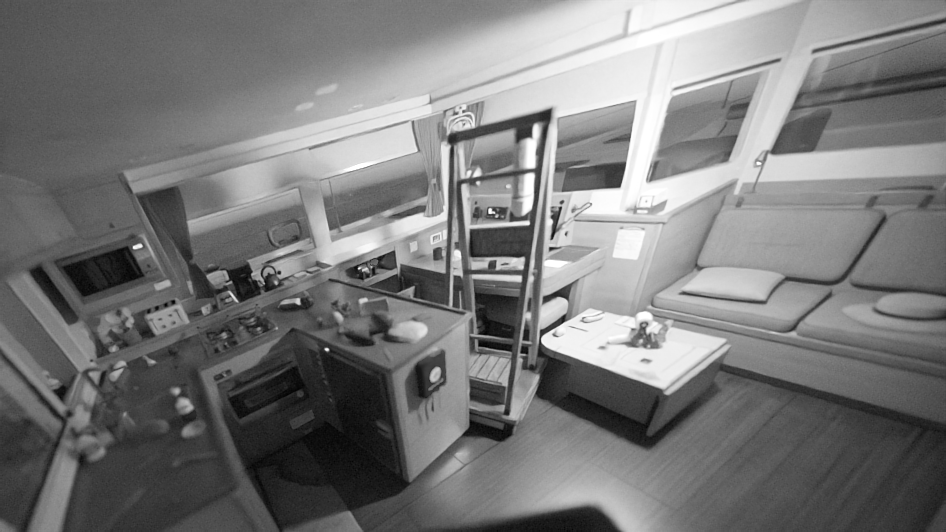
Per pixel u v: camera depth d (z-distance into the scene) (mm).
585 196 2384
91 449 1435
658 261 2210
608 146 4506
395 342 1697
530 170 1554
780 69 1948
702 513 1559
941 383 1525
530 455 2023
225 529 1229
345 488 2139
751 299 1997
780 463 1659
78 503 1261
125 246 2041
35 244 1229
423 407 1787
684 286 2224
